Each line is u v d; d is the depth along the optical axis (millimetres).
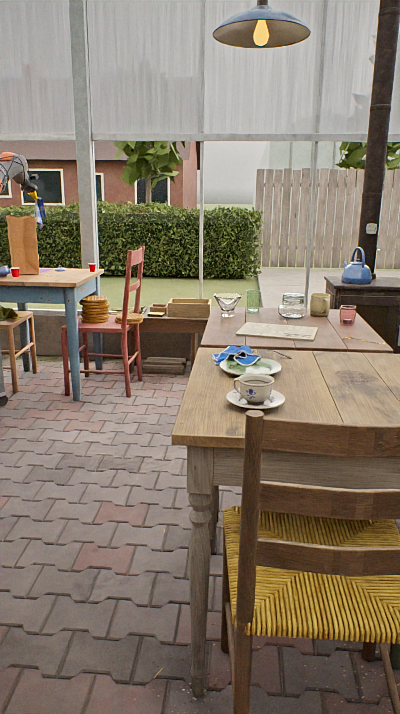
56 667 1468
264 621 1032
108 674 1455
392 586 1130
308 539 1284
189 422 1198
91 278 3464
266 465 1178
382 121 3204
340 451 858
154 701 1372
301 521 1352
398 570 957
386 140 3250
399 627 1019
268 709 1354
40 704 1360
